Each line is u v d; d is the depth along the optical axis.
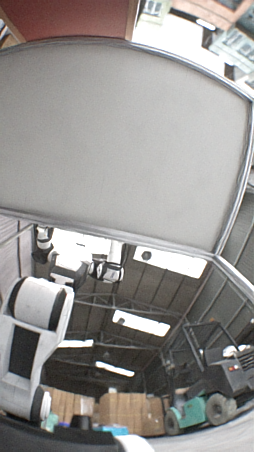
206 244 0.617
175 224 0.584
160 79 0.383
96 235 0.564
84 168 0.507
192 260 6.710
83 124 0.451
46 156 0.486
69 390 11.498
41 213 0.561
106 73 0.376
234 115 0.414
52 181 0.520
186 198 0.547
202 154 0.486
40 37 0.305
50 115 0.432
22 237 5.044
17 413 0.211
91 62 0.353
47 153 0.483
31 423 0.271
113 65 0.361
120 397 3.466
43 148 0.475
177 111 0.431
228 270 0.509
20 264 5.058
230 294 5.052
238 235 5.315
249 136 0.424
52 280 0.835
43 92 0.393
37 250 1.025
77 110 0.431
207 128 0.448
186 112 0.430
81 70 0.366
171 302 7.614
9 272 4.435
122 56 0.343
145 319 8.450
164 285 7.506
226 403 0.902
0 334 0.309
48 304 0.386
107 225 0.583
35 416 0.227
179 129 0.456
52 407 2.748
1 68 0.309
